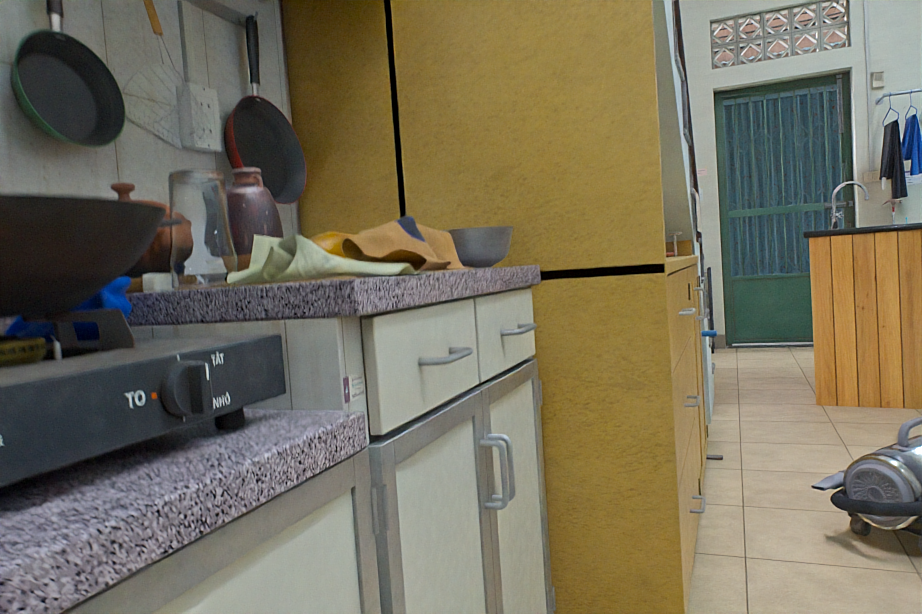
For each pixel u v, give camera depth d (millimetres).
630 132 1378
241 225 942
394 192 1587
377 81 1581
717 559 1857
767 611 1575
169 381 569
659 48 1907
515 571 1233
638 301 1397
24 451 462
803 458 2681
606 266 1416
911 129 4941
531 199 1465
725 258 5922
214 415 630
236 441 634
